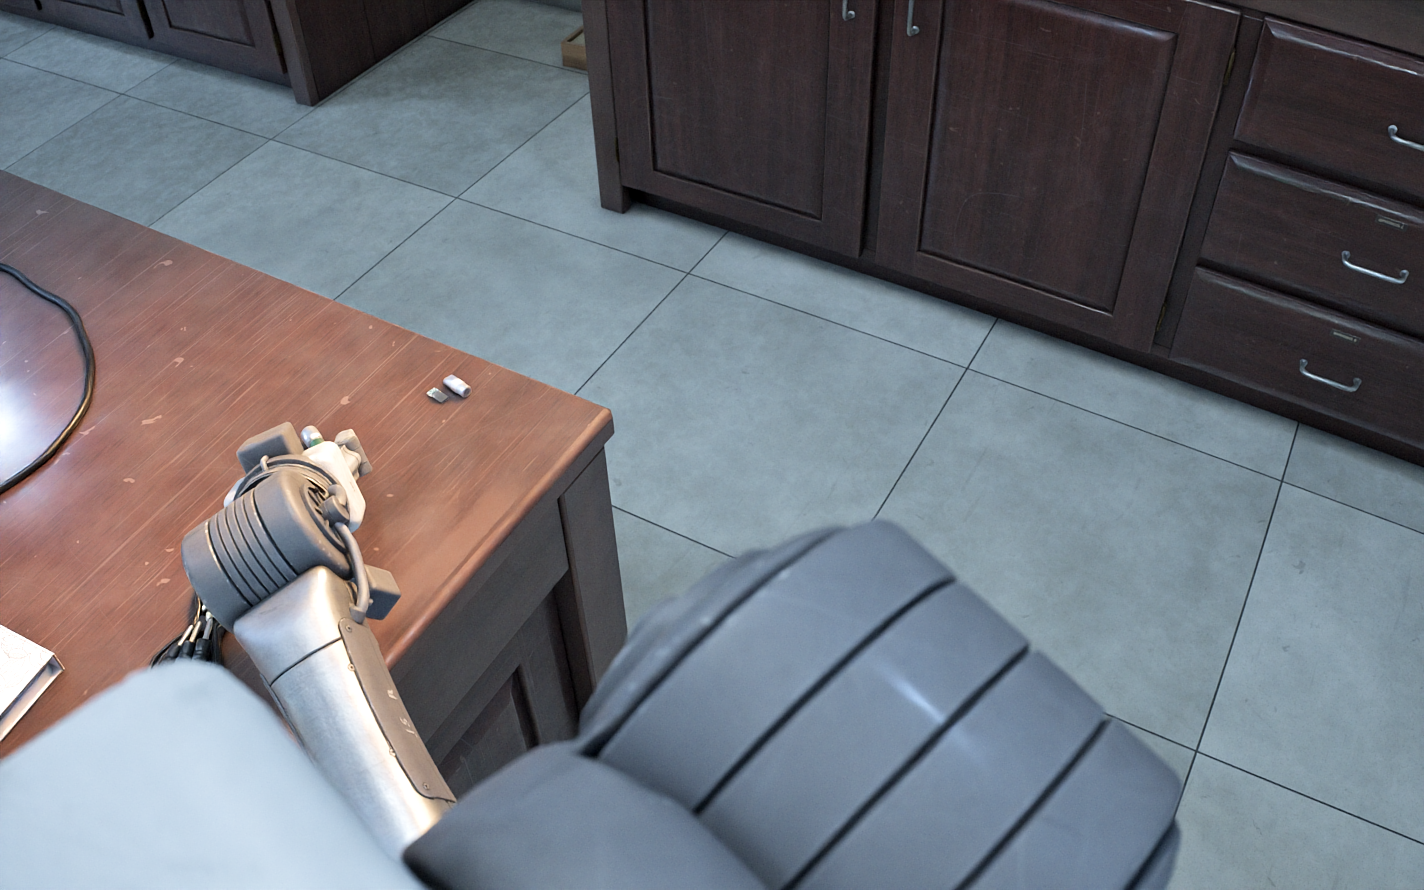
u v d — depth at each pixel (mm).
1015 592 1884
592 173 2730
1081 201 2003
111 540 827
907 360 2265
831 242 2350
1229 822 1592
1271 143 1760
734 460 2096
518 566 878
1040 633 1828
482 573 818
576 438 887
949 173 2105
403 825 529
